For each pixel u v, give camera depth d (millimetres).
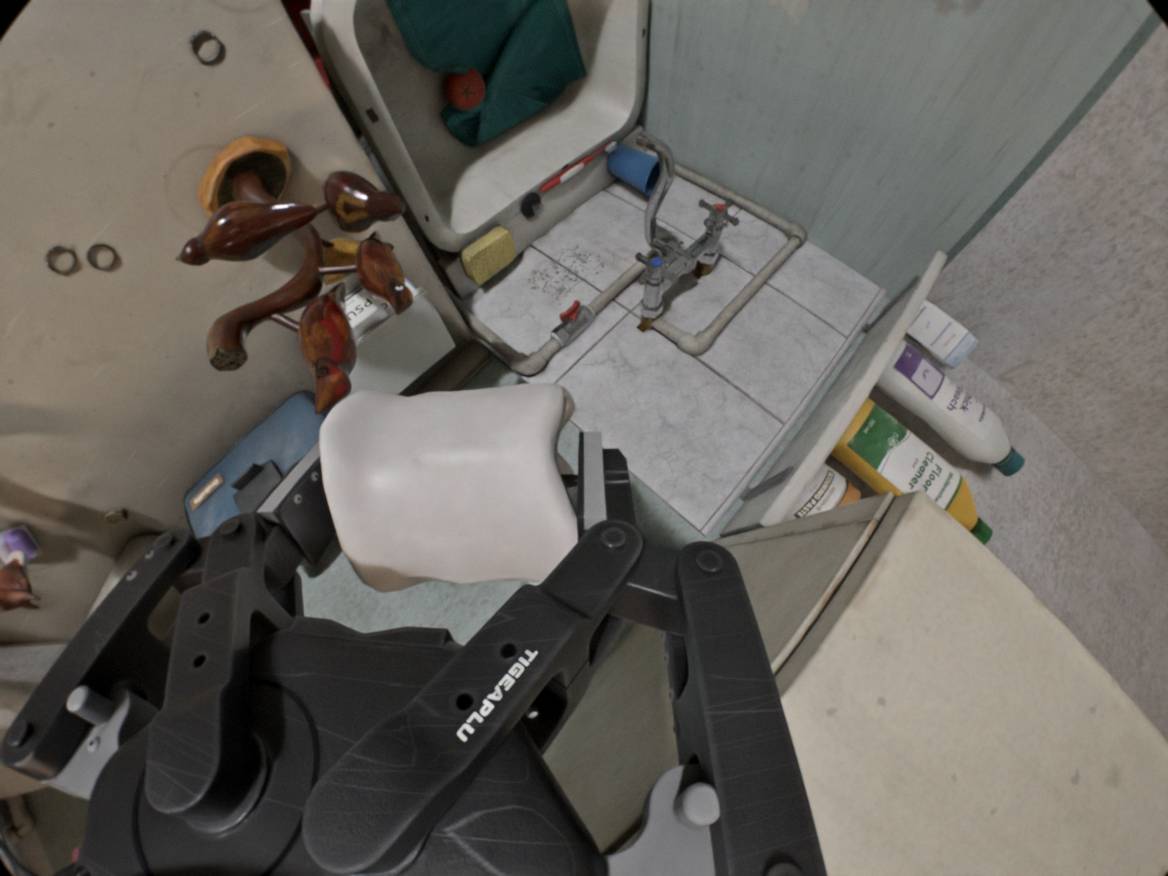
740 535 340
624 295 611
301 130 243
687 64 514
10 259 134
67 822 371
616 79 561
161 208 201
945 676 106
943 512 124
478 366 590
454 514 101
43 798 383
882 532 133
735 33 427
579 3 468
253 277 293
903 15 281
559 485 102
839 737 105
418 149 533
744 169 606
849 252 582
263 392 373
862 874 88
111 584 305
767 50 420
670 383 554
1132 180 219
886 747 102
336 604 497
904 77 334
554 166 580
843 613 119
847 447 418
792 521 237
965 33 252
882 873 87
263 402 381
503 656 53
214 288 270
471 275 583
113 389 241
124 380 246
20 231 131
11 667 229
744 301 569
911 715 104
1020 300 413
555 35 524
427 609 488
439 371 585
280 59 196
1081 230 295
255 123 215
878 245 533
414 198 438
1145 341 296
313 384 422
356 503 96
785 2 353
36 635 254
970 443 405
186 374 292
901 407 524
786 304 584
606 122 610
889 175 441
